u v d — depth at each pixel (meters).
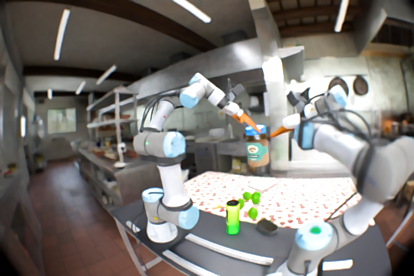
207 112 3.693
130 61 3.540
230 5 1.830
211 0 1.713
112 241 1.169
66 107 5.097
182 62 2.880
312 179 0.915
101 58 2.939
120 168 1.245
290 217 0.568
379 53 1.292
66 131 5.161
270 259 0.335
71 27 1.457
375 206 0.121
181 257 0.411
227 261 0.381
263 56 1.213
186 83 2.840
